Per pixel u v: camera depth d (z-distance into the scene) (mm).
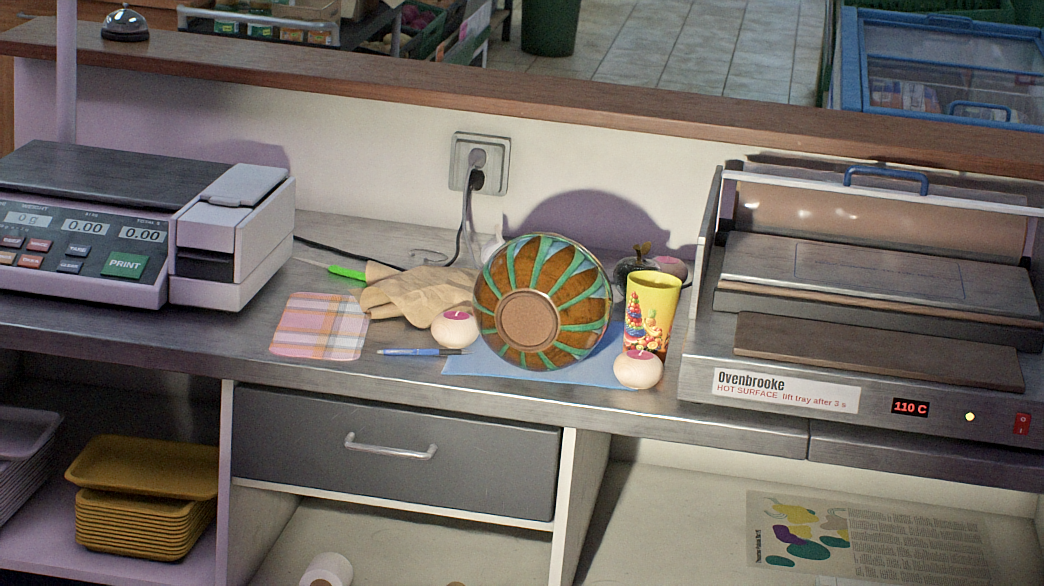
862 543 3147
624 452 3383
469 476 2652
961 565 3100
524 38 9022
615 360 2664
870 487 3330
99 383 3505
